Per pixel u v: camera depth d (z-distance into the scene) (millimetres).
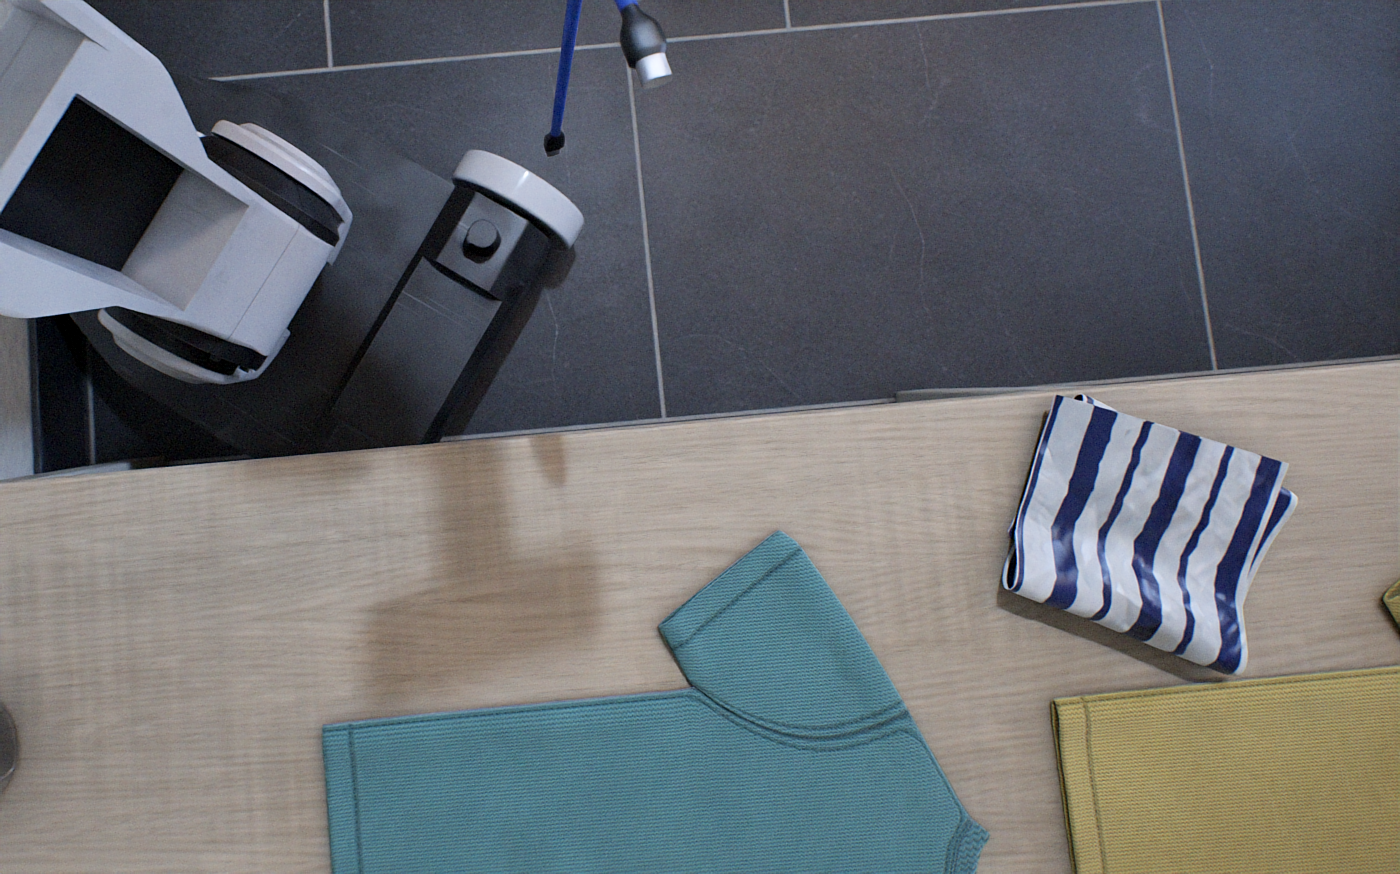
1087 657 454
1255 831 442
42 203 464
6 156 394
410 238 1110
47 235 480
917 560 458
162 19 1310
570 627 455
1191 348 1266
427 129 1295
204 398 1094
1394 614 450
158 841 447
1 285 416
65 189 474
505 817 443
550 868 441
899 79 1300
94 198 499
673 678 453
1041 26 1306
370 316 1102
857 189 1287
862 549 458
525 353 1268
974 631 455
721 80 1300
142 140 508
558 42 1306
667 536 459
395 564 458
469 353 1076
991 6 1309
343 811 443
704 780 445
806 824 443
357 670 454
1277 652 454
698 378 1264
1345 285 1274
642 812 443
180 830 448
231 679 454
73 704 453
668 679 453
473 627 456
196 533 460
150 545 459
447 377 1074
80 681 454
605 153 1292
